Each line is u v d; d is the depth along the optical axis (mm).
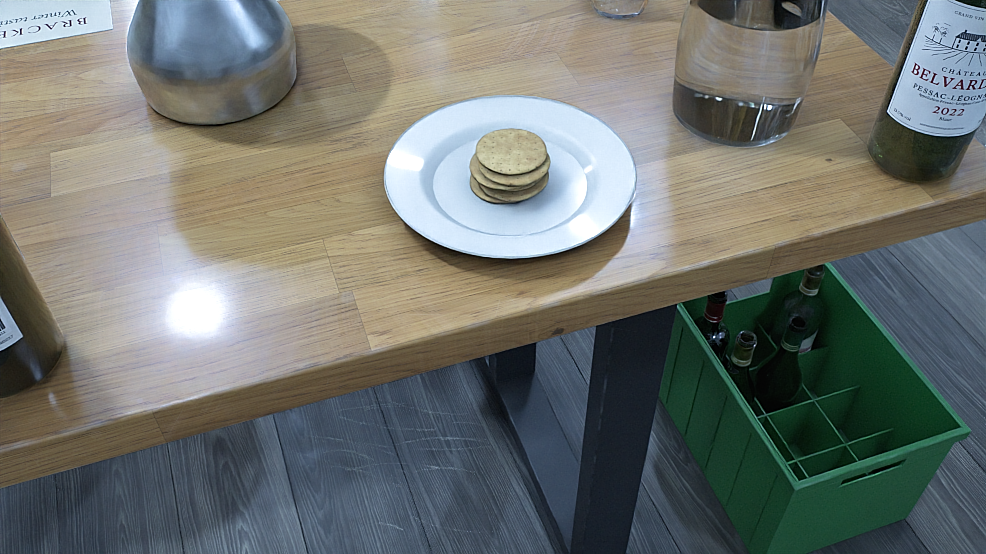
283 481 1609
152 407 595
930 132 707
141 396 601
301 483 1607
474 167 721
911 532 1538
